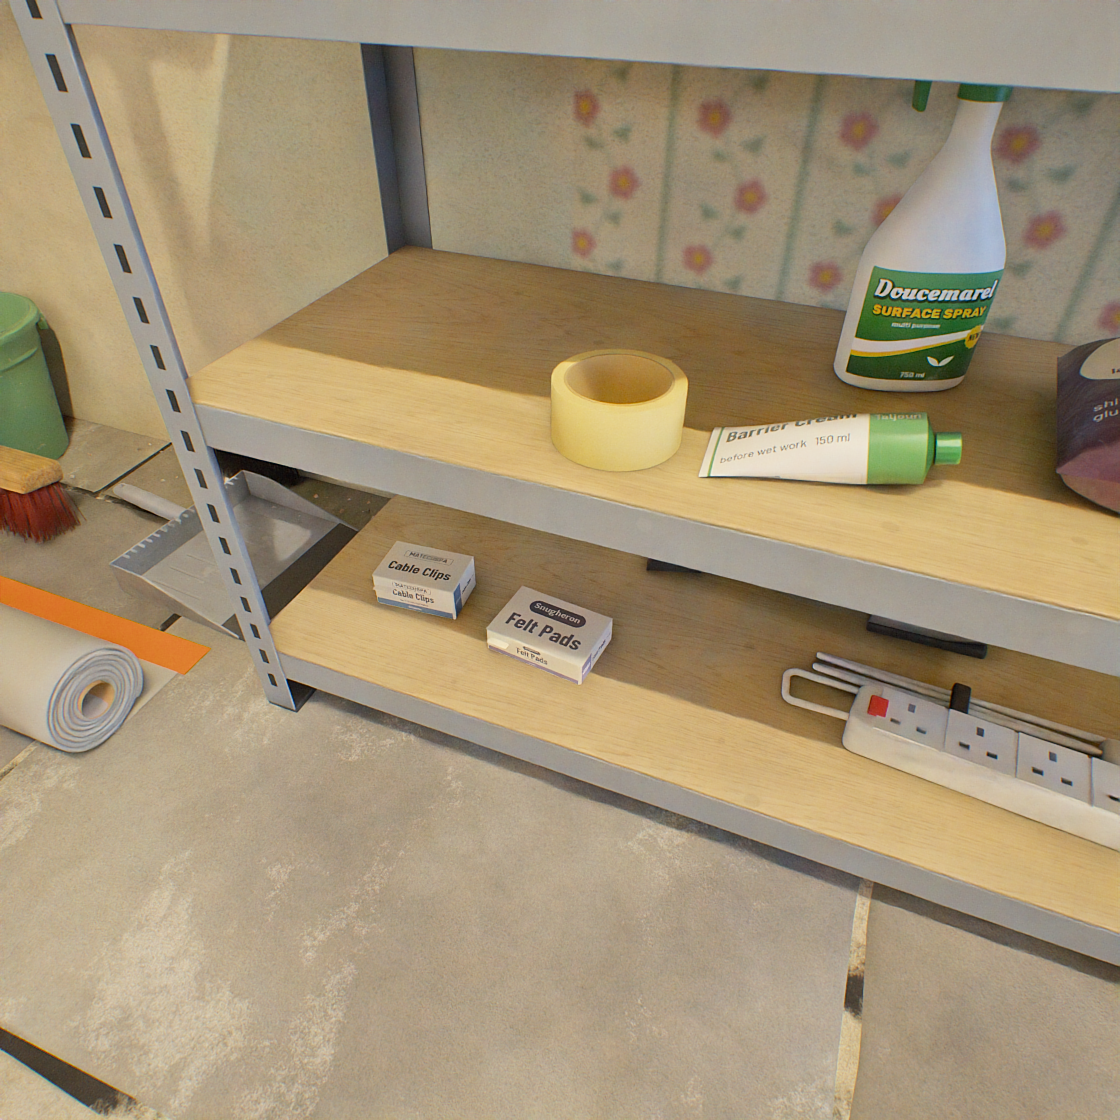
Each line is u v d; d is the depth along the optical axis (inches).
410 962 26.71
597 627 31.78
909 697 28.34
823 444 20.53
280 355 27.28
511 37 14.89
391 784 32.05
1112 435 19.26
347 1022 25.29
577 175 31.46
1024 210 26.56
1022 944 27.27
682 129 29.01
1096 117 24.39
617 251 32.74
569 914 27.99
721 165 29.25
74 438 52.46
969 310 23.53
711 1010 25.59
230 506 29.61
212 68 34.62
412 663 31.83
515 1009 25.60
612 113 29.58
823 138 27.49
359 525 45.33
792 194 28.94
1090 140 24.79
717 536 20.21
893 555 19.09
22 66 38.35
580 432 21.37
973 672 31.58
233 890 28.62
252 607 30.74
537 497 21.73
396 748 33.41
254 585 32.10
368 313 30.07
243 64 33.96
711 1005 25.71
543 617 32.21
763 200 29.43
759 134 28.16
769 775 27.83
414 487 23.34
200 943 27.18
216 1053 24.60
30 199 43.53
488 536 38.18
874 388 25.35
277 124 35.08
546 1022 25.31
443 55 30.61
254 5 16.37
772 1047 24.76
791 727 29.44
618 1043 24.85
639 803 31.43
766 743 28.88
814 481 21.50
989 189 21.70
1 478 41.43
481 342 28.14
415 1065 24.36
